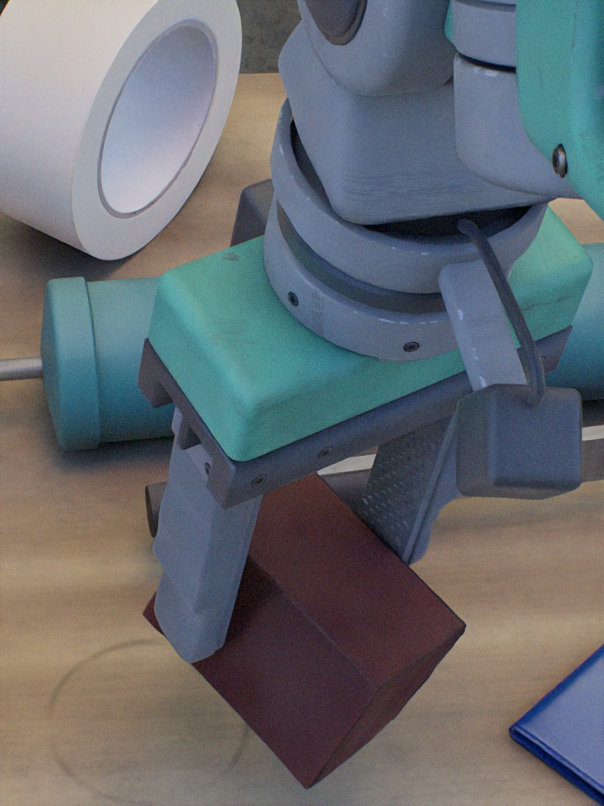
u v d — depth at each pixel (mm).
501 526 862
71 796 771
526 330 546
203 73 946
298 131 572
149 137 961
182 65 950
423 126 551
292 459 624
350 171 552
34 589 830
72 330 837
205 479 648
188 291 606
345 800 776
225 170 990
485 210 570
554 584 844
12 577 834
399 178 556
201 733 792
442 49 506
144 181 951
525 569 849
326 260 583
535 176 445
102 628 820
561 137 412
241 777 780
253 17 2586
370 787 780
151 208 946
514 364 563
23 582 832
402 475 722
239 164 993
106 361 839
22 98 877
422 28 499
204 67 944
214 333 600
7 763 779
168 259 951
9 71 878
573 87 403
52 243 954
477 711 804
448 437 695
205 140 962
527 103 431
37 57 874
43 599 827
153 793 774
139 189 948
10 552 841
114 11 873
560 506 870
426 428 701
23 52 876
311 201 570
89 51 868
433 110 550
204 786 777
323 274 589
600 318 865
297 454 624
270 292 610
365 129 546
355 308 591
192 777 779
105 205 910
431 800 778
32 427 884
